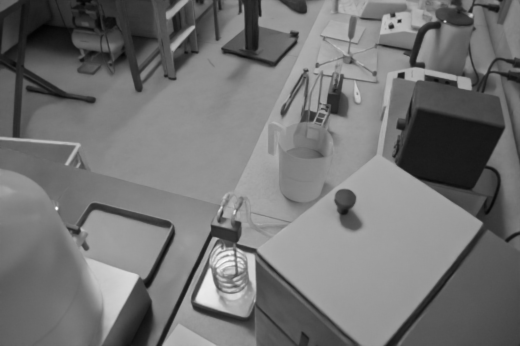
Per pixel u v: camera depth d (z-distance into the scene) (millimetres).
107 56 3088
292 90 1197
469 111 638
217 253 759
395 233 433
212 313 746
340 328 363
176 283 788
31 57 3105
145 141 2402
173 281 791
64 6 3279
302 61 1355
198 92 2746
